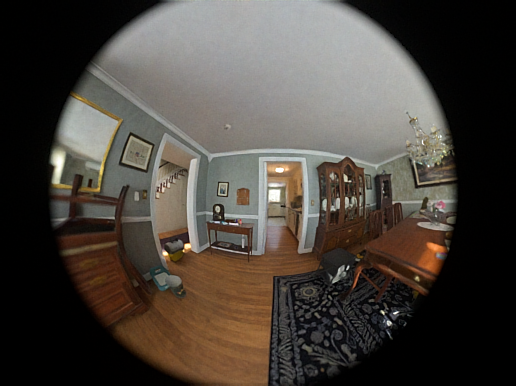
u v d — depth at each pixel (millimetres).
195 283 727
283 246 2315
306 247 1778
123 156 320
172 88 388
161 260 694
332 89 395
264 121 1255
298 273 1077
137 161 546
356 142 1059
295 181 4198
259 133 1573
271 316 329
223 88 636
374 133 538
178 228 2833
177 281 529
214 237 2146
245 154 2262
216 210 2070
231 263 1520
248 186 2161
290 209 3942
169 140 1061
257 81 571
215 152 2272
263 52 221
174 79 295
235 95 766
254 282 991
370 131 574
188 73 306
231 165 2284
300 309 340
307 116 990
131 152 425
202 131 1394
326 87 412
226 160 2322
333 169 1492
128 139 328
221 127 1369
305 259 1471
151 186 824
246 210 2107
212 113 1021
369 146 911
